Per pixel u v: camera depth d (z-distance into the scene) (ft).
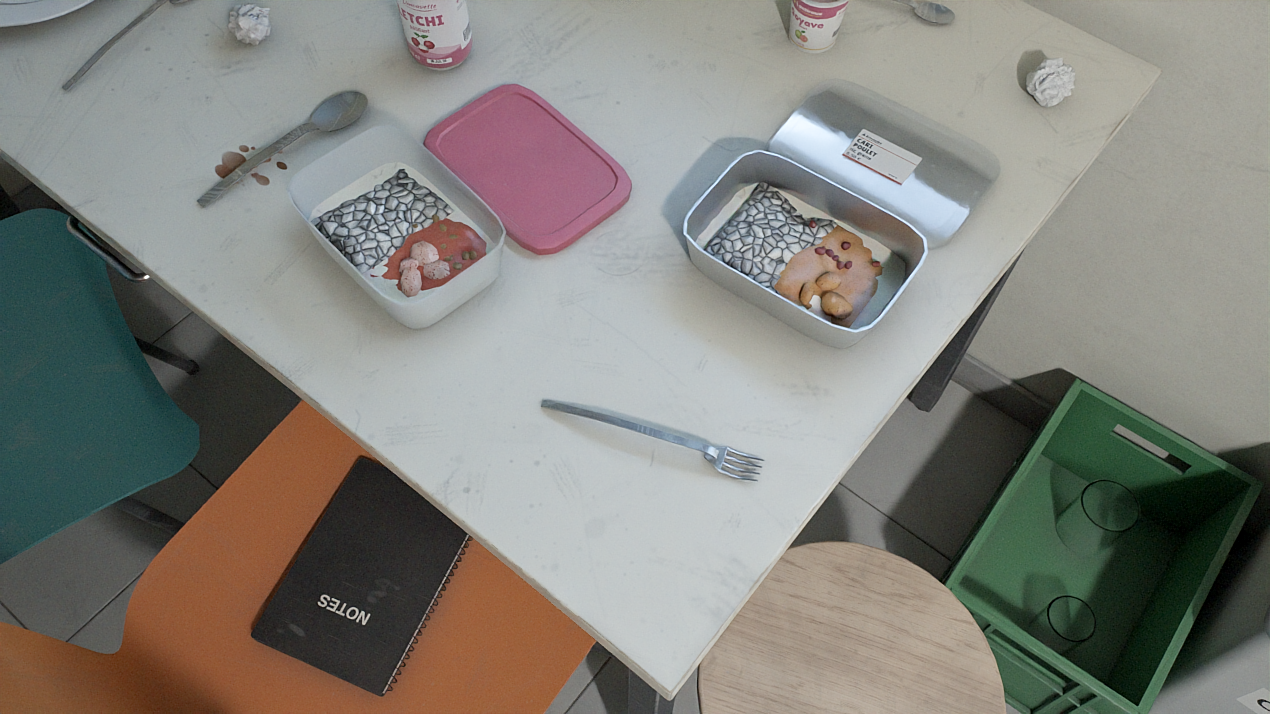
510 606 3.622
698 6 3.759
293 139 3.376
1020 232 3.265
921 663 3.543
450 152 3.375
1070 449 5.300
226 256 3.205
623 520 2.784
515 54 3.638
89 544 5.275
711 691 3.491
